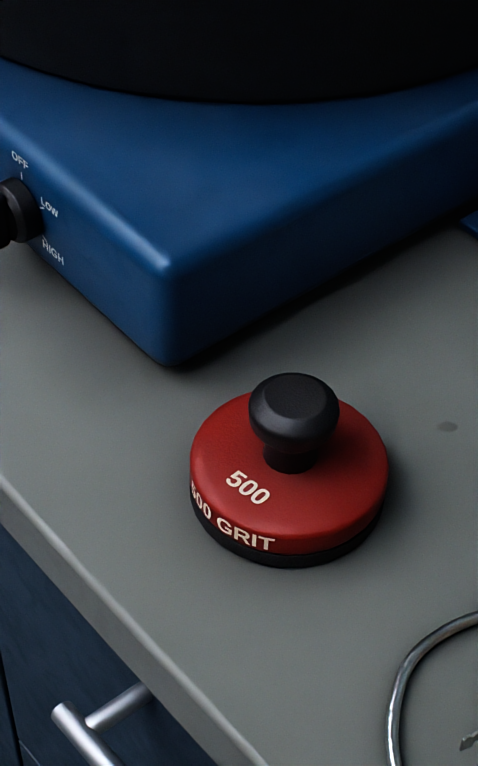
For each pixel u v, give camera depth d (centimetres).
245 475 52.7
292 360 60.7
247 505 51.7
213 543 53.4
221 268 56.5
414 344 61.6
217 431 54.3
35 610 67.8
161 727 60.5
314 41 59.8
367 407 58.8
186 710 49.8
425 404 59.0
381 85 62.8
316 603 51.5
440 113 62.5
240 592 51.8
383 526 54.2
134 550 53.0
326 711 48.2
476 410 58.9
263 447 53.8
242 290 58.4
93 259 58.6
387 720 47.5
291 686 48.9
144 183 58.0
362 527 52.5
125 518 54.1
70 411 58.1
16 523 55.8
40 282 63.8
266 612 51.2
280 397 51.2
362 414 58.5
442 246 66.6
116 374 59.7
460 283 64.7
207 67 60.6
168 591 51.7
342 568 52.7
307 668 49.5
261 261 58.1
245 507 51.6
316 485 52.5
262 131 61.0
